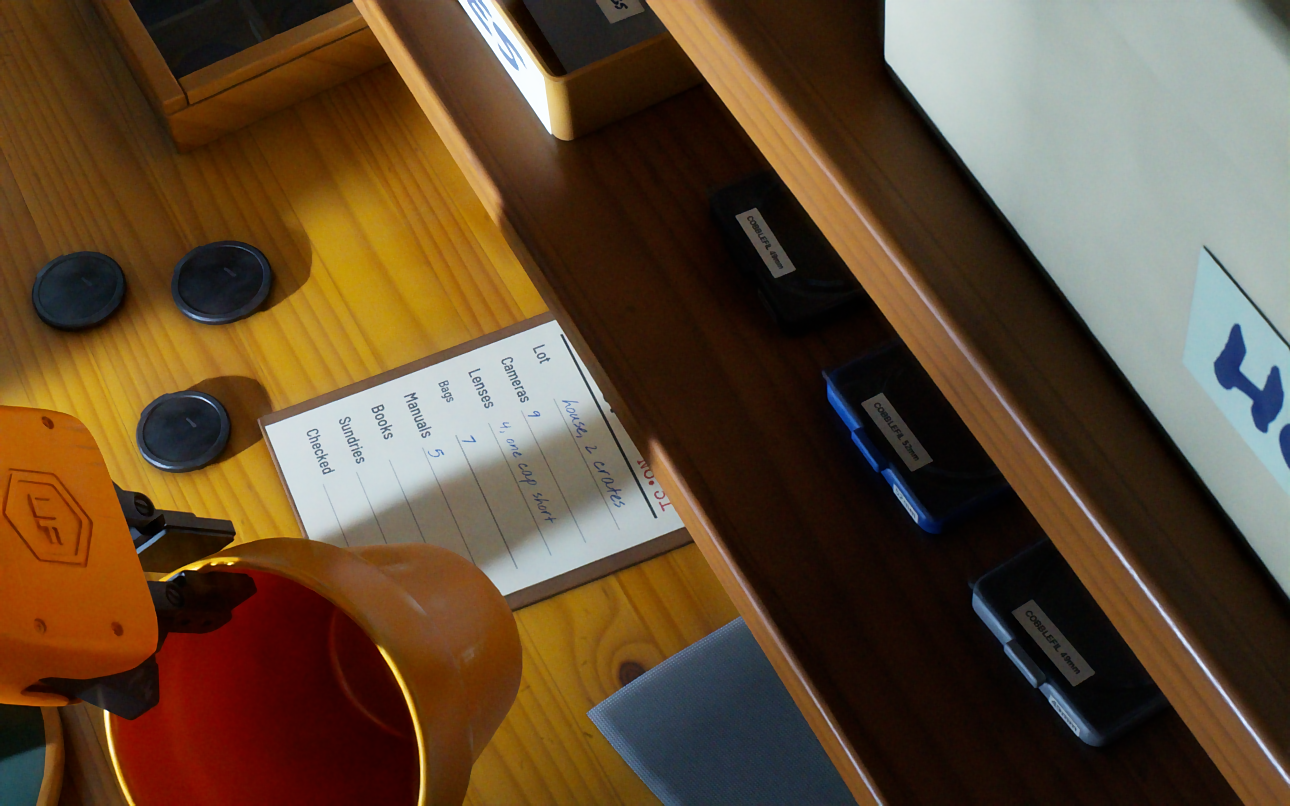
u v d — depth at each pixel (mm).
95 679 795
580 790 1073
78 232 1383
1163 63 327
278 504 1223
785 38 462
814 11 465
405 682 808
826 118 446
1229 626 355
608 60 820
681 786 1062
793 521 717
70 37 1496
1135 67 344
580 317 790
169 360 1303
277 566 836
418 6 907
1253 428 345
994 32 392
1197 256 346
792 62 457
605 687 1107
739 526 721
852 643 684
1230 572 361
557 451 1202
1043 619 658
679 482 738
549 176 835
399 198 1347
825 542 710
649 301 788
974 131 416
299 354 1287
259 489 1232
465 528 1182
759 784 1053
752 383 756
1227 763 356
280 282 1324
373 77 1416
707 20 472
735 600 721
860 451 729
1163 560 366
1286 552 348
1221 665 351
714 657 1104
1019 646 655
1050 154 387
